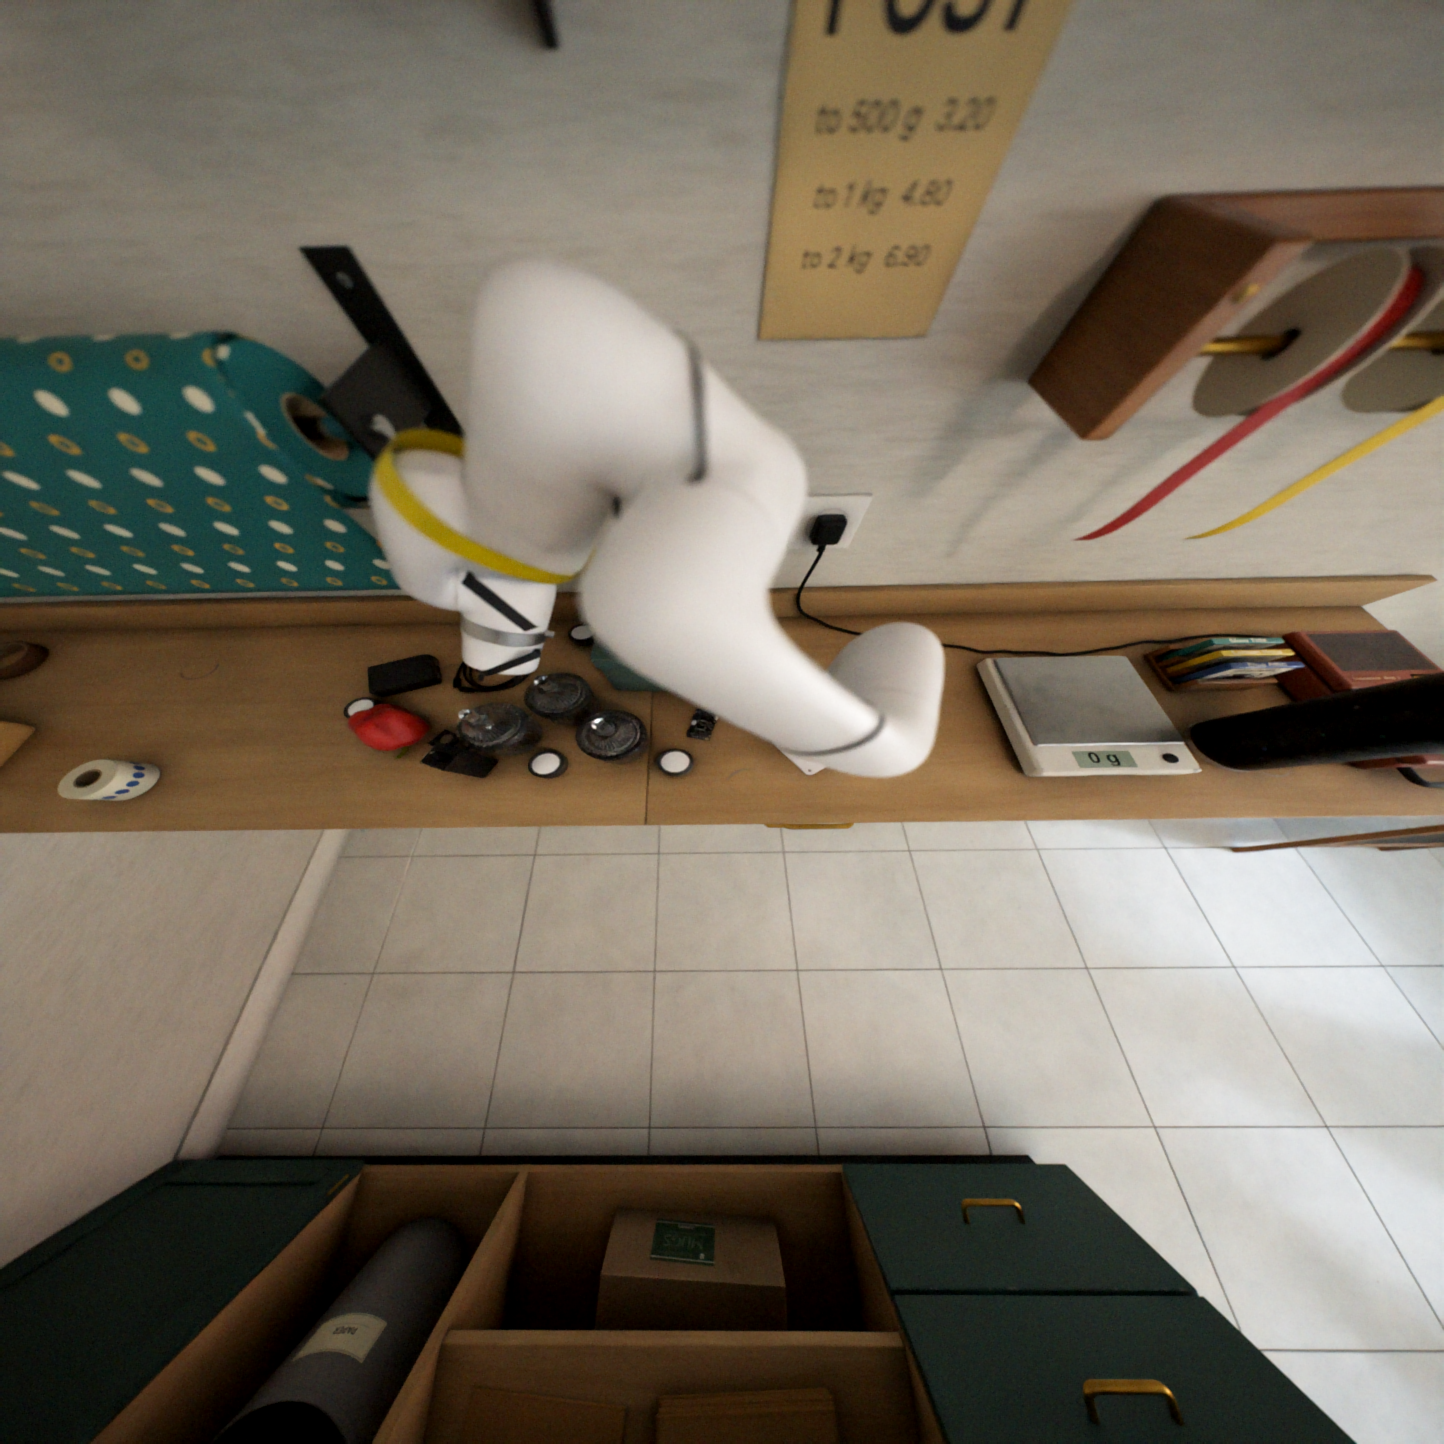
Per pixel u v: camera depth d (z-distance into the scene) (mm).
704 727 530
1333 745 396
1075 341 267
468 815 482
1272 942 1116
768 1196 823
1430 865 1206
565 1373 559
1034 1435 467
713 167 207
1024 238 234
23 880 696
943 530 468
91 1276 650
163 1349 554
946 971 1097
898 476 394
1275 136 200
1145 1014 1042
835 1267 775
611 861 1258
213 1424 595
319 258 236
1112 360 244
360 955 1143
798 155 203
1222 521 460
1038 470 389
